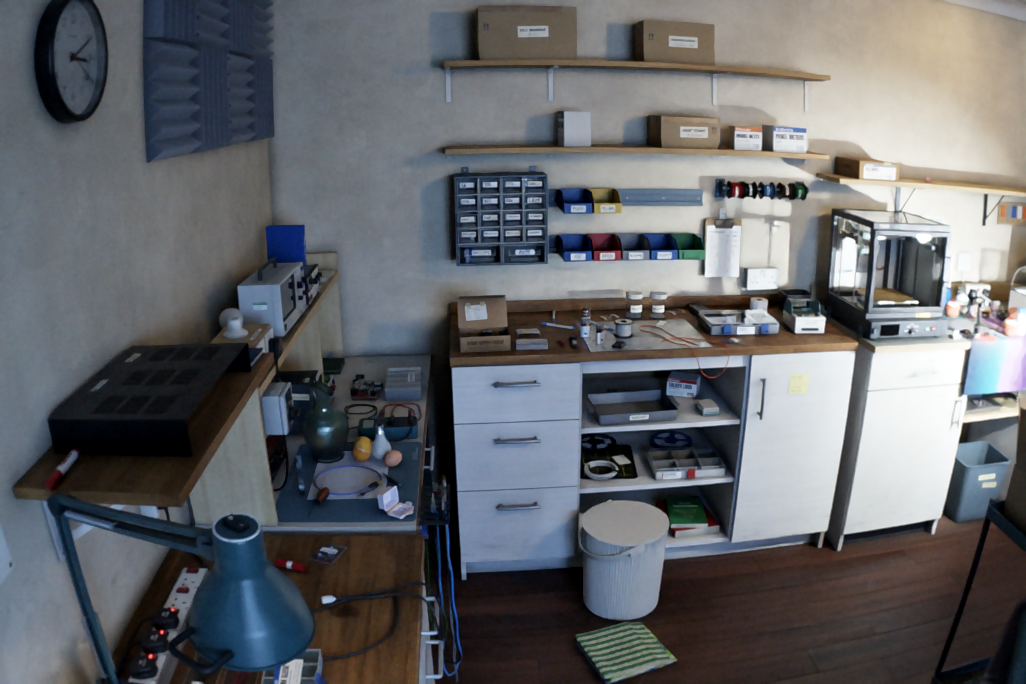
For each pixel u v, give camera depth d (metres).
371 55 2.779
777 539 2.982
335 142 2.864
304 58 2.758
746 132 2.811
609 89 2.890
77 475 1.060
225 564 0.718
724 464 2.941
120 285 1.494
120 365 1.378
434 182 2.942
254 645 0.713
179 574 1.580
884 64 2.927
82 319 1.307
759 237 3.108
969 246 3.200
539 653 2.426
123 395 1.223
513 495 2.737
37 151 1.106
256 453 1.757
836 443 2.796
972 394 2.965
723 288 3.159
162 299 1.748
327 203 2.929
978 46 2.921
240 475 1.770
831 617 2.501
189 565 1.620
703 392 3.031
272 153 2.853
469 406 2.625
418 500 1.965
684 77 2.896
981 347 2.660
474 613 2.646
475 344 2.609
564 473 2.728
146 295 1.644
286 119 2.820
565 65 2.673
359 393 2.667
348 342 3.096
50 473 1.058
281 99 2.795
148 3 1.518
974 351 2.661
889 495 2.842
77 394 1.222
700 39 2.666
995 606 2.396
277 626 0.731
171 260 1.812
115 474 1.073
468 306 2.718
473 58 2.816
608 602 2.577
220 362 1.397
